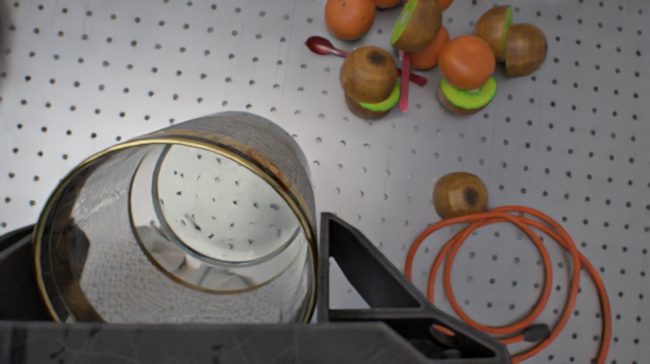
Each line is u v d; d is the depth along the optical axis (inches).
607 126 17.25
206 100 16.05
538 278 16.71
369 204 16.33
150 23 16.03
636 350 16.89
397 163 16.49
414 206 16.46
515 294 16.60
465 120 16.79
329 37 16.53
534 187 16.88
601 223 17.03
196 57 16.10
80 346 1.99
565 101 17.16
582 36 17.36
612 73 17.38
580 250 16.90
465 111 15.38
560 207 16.92
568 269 16.82
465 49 14.27
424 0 13.21
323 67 16.45
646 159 17.32
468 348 3.41
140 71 15.91
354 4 14.91
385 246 16.30
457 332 3.38
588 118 17.20
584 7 17.43
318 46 16.35
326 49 16.33
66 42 15.75
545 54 15.39
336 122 16.39
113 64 15.85
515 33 15.17
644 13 17.64
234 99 16.13
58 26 15.76
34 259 4.00
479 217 15.25
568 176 17.12
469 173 15.89
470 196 15.24
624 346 16.85
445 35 15.27
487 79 14.51
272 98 16.24
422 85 16.83
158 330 2.05
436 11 13.38
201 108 16.02
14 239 4.33
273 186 3.88
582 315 16.78
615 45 17.46
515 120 16.95
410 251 16.06
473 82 14.34
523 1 17.23
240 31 16.28
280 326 2.06
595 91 17.44
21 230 4.36
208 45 16.16
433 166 16.60
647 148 17.35
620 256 17.02
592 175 17.09
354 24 15.11
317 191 16.20
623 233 17.08
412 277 16.32
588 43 17.37
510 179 16.81
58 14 15.78
